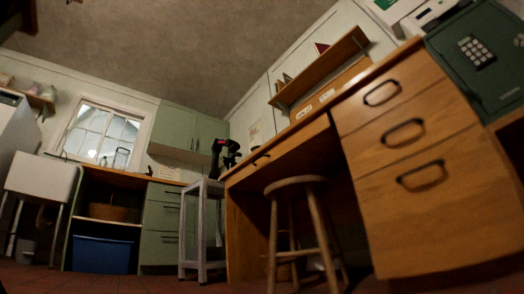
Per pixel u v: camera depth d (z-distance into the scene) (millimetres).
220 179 1370
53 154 1465
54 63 1728
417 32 691
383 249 473
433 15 631
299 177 738
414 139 482
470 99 490
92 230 1515
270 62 2447
